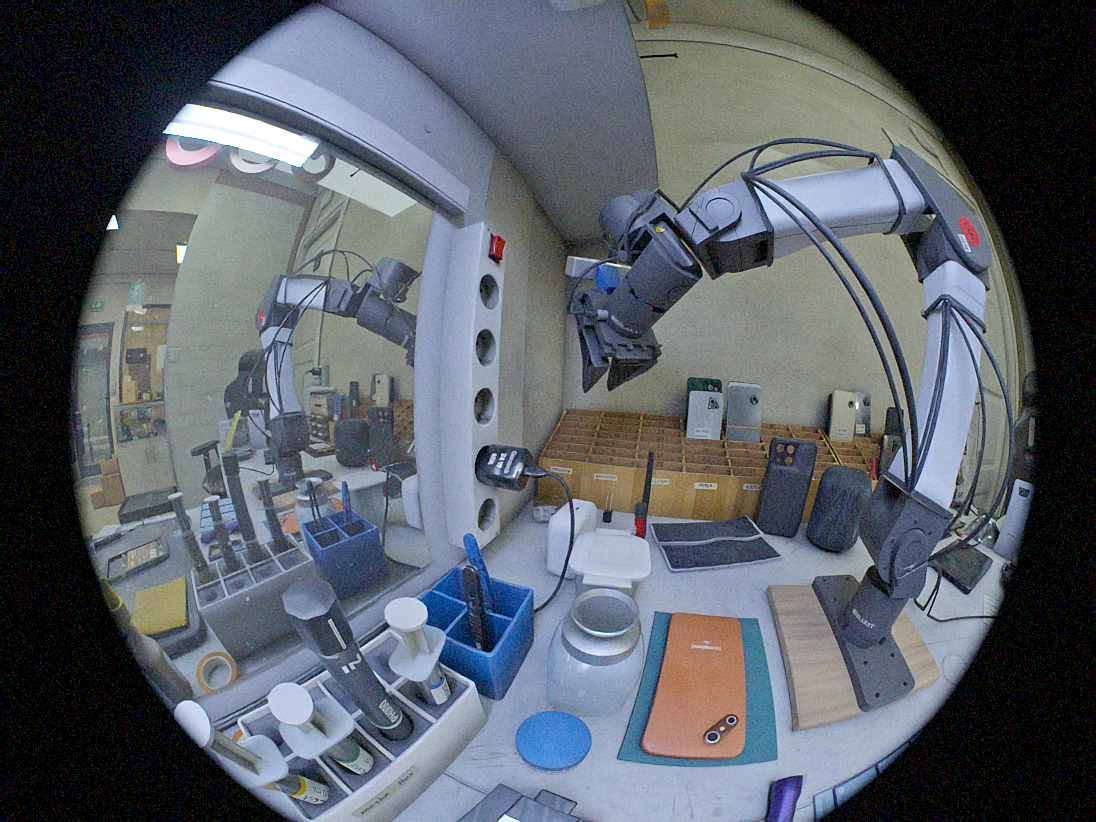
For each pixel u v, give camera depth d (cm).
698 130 43.3
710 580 26.4
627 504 47.3
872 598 8.5
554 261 55.4
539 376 53.1
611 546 22.6
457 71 11.9
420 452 24.6
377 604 18.2
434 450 26.5
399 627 7.2
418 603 8.7
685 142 46.0
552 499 46.6
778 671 11.0
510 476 25.4
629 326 26.8
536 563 32.2
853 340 38.9
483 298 28.2
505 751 8.2
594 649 11.4
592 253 60.9
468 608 13.6
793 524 31.5
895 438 26.5
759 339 49.5
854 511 21.5
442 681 8.6
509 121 22.2
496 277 27.2
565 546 27.8
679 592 25.3
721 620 18.5
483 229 23.5
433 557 26.1
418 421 24.2
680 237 23.1
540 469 26.4
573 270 30.1
